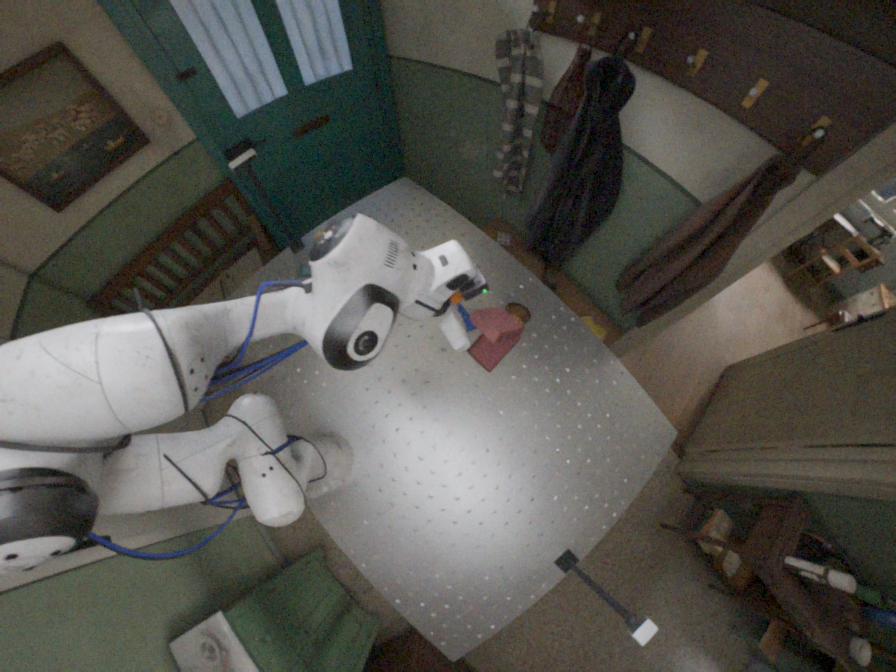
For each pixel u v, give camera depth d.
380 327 0.302
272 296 0.313
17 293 0.476
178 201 0.924
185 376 0.172
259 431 0.385
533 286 0.912
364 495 0.686
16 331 0.443
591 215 0.871
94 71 0.371
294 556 1.198
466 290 0.400
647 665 0.858
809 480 0.534
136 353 0.132
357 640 0.810
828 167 0.240
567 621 1.038
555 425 0.750
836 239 1.610
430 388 0.794
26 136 0.333
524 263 1.333
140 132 0.587
